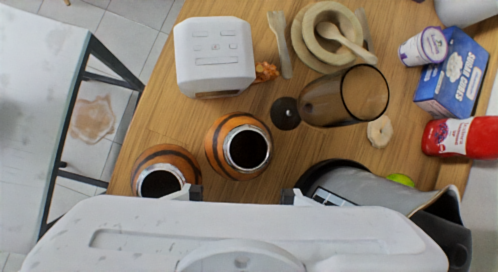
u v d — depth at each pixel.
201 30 0.303
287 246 0.119
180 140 0.391
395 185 0.300
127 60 1.193
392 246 0.116
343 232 0.128
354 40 0.413
